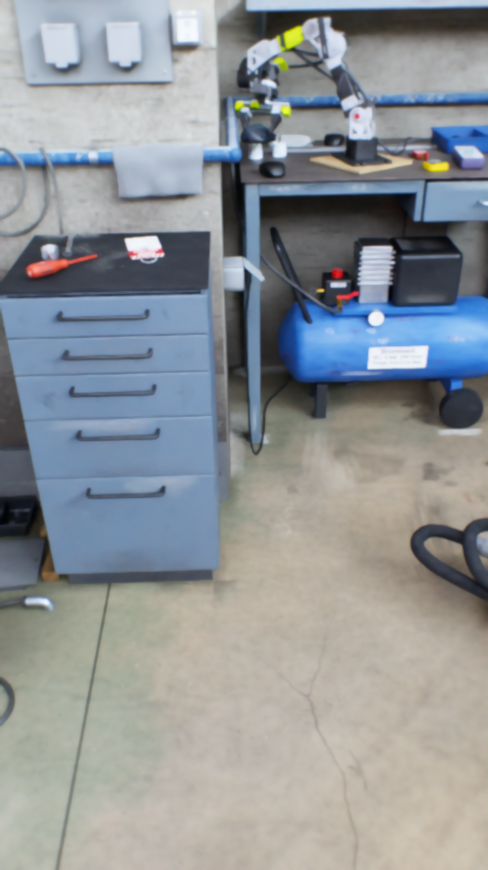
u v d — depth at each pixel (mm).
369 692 1658
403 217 2737
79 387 1602
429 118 2554
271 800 1444
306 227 2747
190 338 1546
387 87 2497
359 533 2129
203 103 1726
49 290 1481
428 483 2333
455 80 2492
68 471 1720
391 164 2165
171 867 1338
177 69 1686
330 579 1969
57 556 1859
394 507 2231
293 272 2570
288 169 2180
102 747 1549
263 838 1381
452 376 2593
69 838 1386
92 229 1878
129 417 1654
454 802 1435
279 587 1946
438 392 2838
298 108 2525
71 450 1689
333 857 1349
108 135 1758
